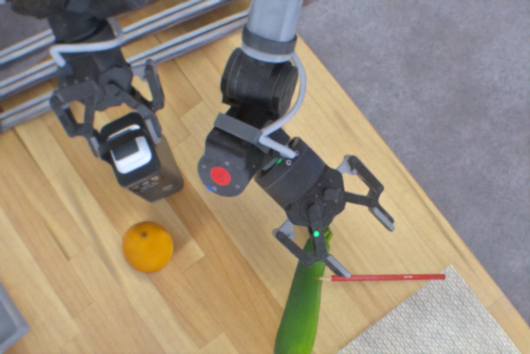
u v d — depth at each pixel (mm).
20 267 1107
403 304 1060
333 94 1106
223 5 1131
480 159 1988
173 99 1122
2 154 1131
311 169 901
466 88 2014
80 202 1112
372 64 2039
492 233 1963
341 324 1066
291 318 1025
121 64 910
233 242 1090
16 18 2129
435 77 2023
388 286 1068
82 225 1108
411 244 1073
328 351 1062
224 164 837
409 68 2031
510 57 2016
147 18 1119
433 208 1077
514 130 1992
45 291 1100
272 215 1091
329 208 937
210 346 1074
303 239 1084
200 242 1093
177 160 1110
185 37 1111
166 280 1089
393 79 2030
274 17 793
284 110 867
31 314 1097
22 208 1118
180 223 1098
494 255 1956
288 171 892
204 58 1126
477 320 1051
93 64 834
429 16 2045
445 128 2005
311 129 1102
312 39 2058
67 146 1124
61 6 799
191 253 1092
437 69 2025
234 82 833
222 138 825
